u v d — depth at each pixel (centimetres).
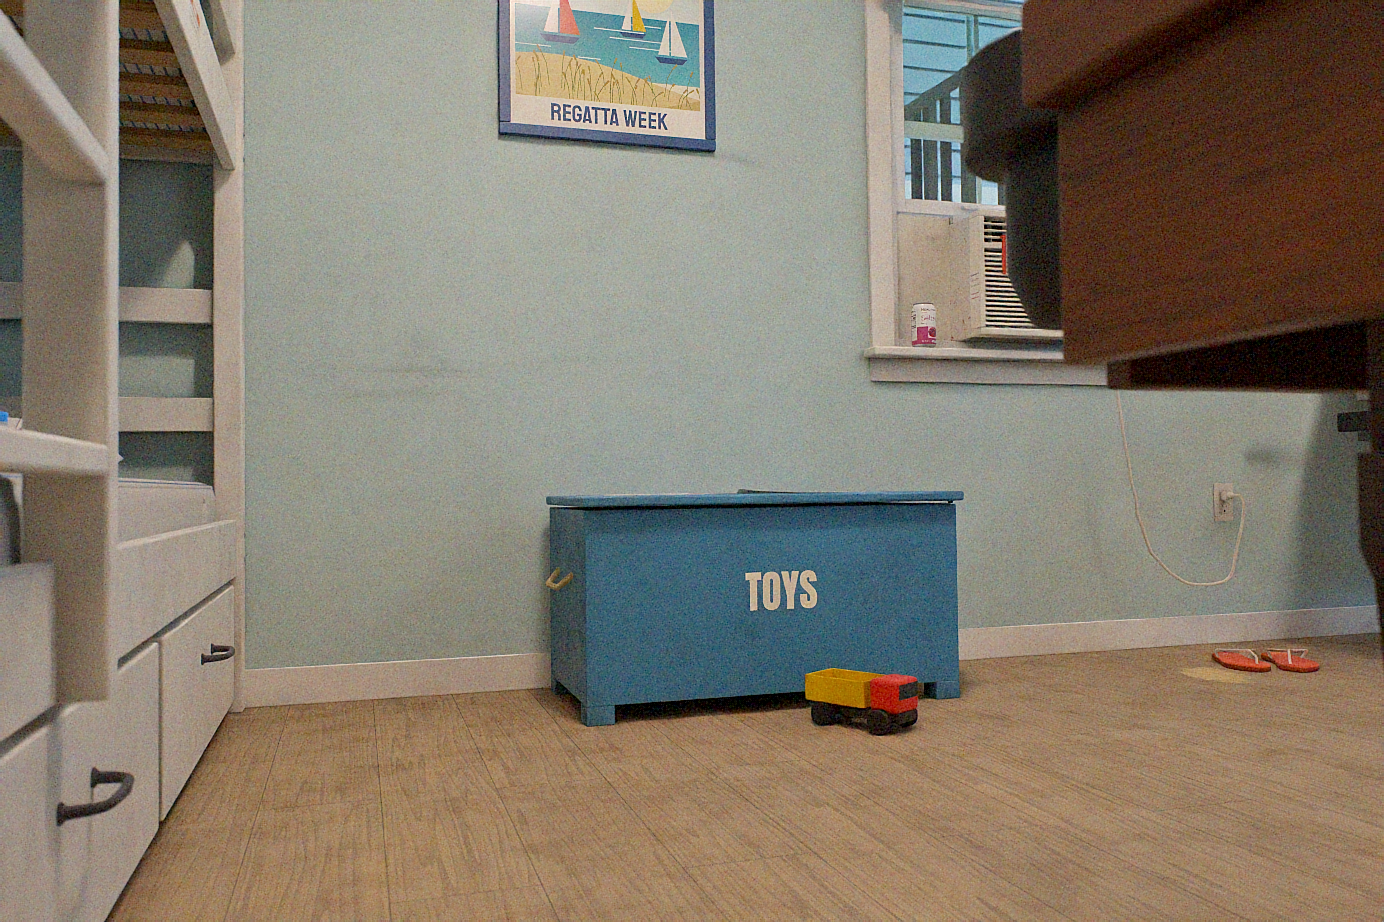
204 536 187.3
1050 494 307.7
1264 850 141.1
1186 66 59.1
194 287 243.3
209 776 184.6
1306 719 218.1
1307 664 274.9
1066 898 125.7
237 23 240.9
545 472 265.4
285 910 125.0
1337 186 50.1
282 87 250.0
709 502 225.9
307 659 248.1
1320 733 205.9
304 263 250.3
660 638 224.2
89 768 107.0
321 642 249.1
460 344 260.2
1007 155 79.5
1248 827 150.6
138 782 130.9
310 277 250.6
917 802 164.4
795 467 284.9
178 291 237.2
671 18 276.9
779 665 231.8
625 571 222.4
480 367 261.5
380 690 251.4
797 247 286.8
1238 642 323.1
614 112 271.8
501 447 262.4
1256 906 122.6
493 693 256.8
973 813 158.5
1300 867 134.8
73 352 95.5
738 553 229.8
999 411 303.5
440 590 257.2
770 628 231.4
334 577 250.3
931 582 243.1
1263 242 54.1
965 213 307.3
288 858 142.7
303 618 248.1
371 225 254.9
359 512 252.3
